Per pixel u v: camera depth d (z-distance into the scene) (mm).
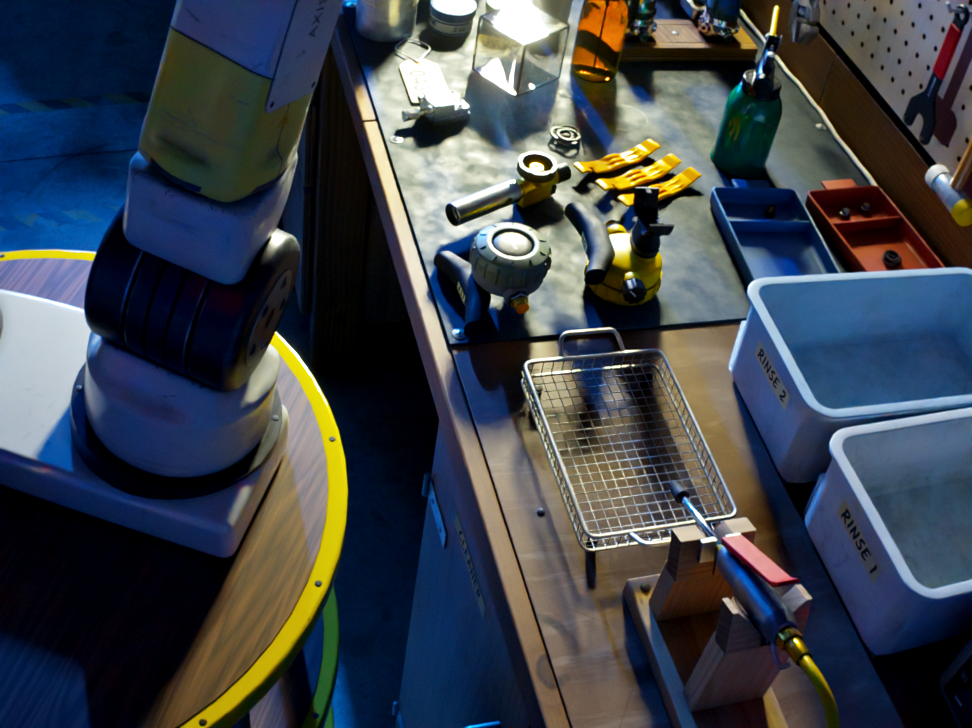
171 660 832
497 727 1002
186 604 866
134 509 875
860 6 1333
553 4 1490
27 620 836
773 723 833
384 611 1922
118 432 845
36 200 2524
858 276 1067
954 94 1185
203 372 788
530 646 879
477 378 1063
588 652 881
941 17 1186
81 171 2610
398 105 1342
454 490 1087
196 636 849
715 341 1136
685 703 837
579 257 1192
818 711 865
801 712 863
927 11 1209
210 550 886
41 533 891
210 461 866
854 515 901
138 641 839
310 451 983
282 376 1037
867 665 898
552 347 1102
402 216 1209
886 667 898
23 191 2540
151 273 760
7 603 843
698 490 1004
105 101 2810
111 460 867
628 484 999
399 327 2381
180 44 662
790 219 1278
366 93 1358
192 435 834
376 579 1963
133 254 761
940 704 878
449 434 1039
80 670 815
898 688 886
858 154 1387
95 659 823
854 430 929
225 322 762
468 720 1128
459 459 1012
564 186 1272
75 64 2913
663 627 881
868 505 876
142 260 767
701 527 855
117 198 2558
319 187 1953
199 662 834
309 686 1077
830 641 911
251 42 642
